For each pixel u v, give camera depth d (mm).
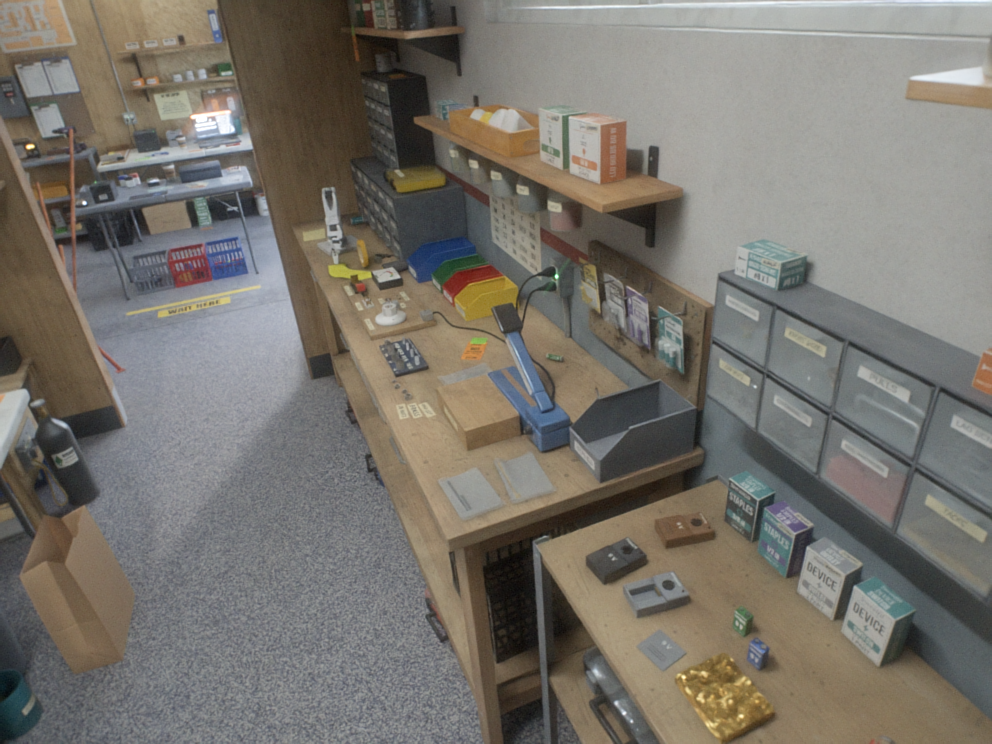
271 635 2256
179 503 2901
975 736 934
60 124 6216
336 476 2985
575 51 1596
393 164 2945
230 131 6528
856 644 1070
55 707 2073
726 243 1266
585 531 1344
